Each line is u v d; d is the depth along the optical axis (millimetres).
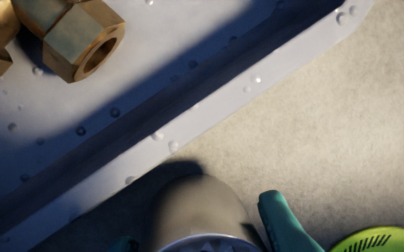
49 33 82
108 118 111
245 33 112
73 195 84
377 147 126
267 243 126
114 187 85
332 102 122
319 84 120
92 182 84
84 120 110
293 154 123
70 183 90
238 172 121
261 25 112
